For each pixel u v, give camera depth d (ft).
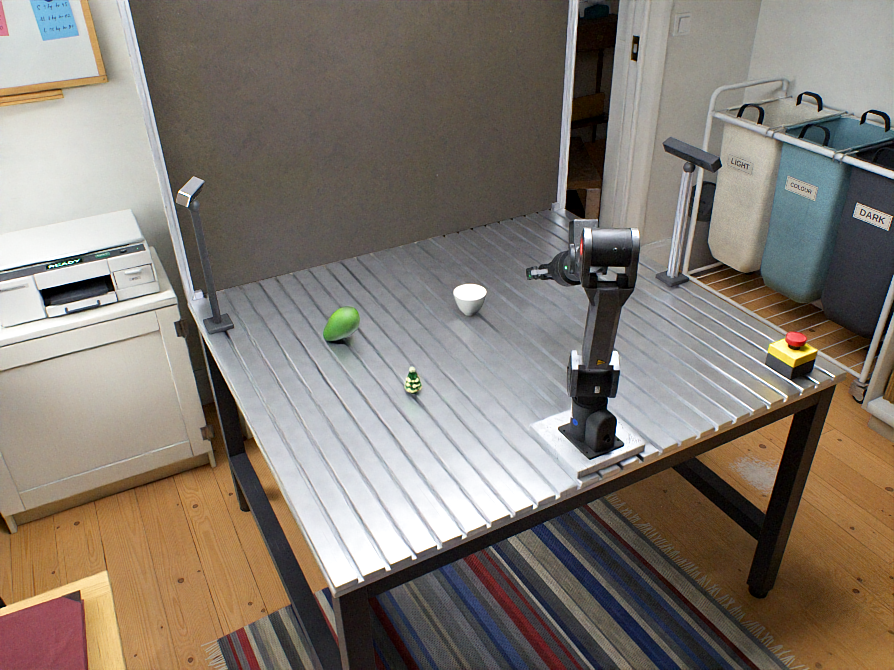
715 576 6.730
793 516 6.043
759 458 8.000
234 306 6.254
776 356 5.254
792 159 8.797
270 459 4.662
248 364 5.534
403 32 6.182
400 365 5.476
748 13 10.120
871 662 5.993
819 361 5.394
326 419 5.038
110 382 7.039
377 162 6.617
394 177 6.764
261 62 5.769
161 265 7.450
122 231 6.971
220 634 6.350
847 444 8.151
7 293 6.367
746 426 5.054
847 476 7.743
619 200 10.710
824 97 9.681
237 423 6.978
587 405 4.476
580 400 4.475
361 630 4.147
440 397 5.211
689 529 7.197
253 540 7.212
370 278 6.602
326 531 4.155
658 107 10.062
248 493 6.702
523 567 6.852
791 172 8.862
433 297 6.296
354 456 4.665
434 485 4.435
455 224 7.314
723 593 6.576
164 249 7.975
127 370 7.061
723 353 5.506
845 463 7.905
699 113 10.555
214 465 8.073
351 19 5.936
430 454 4.663
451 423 4.910
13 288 6.370
